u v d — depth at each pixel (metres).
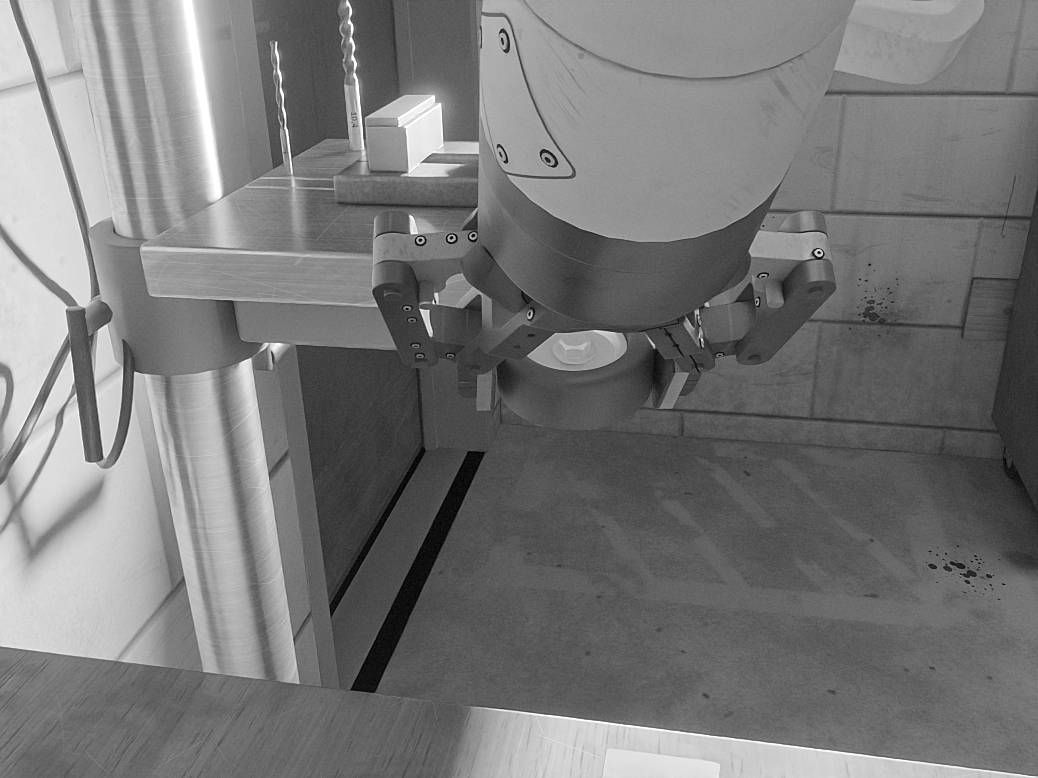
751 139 0.194
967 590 1.892
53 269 0.788
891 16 0.226
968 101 2.020
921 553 2.003
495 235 0.255
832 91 2.065
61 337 0.803
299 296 0.534
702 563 1.991
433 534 2.108
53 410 0.799
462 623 1.842
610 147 0.194
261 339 0.668
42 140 0.766
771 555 2.010
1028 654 1.728
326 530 1.839
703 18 0.163
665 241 0.221
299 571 1.317
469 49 2.024
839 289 2.235
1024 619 1.812
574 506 2.193
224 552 0.761
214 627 0.792
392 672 1.728
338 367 1.851
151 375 0.706
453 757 0.366
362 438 2.001
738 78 0.178
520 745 0.370
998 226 2.111
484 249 0.276
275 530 0.799
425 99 0.641
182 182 0.645
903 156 2.089
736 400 2.398
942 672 1.694
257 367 0.839
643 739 0.371
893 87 2.037
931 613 1.834
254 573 0.780
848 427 2.370
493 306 0.323
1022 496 2.183
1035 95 1.995
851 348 2.287
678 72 0.175
